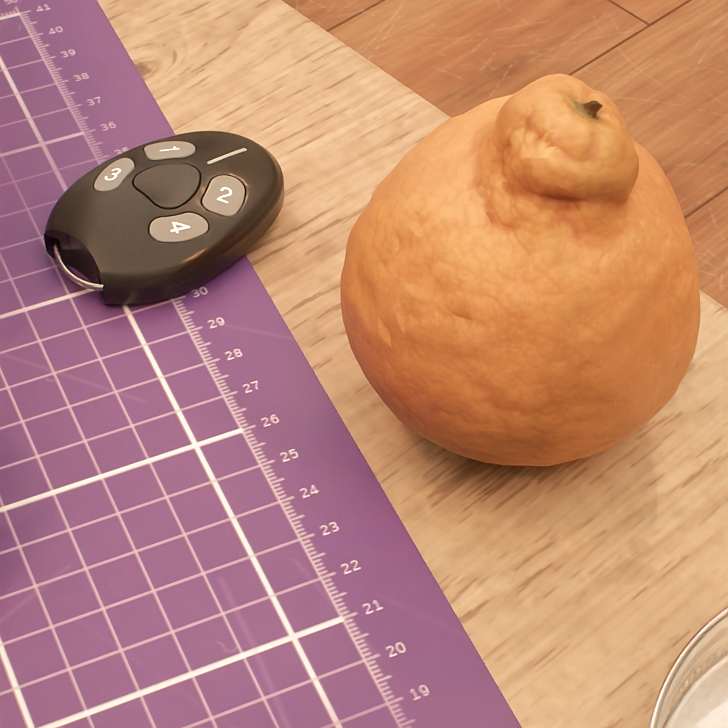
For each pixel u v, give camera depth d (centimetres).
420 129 43.2
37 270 39.5
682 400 37.6
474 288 32.0
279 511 35.2
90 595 33.8
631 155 31.7
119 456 36.1
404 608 33.8
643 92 161.1
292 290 39.6
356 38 165.5
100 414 36.8
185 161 40.0
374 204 34.2
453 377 32.7
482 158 32.4
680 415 37.4
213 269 39.0
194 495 35.5
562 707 32.7
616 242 32.0
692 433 37.1
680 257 33.1
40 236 40.2
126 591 33.9
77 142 42.4
